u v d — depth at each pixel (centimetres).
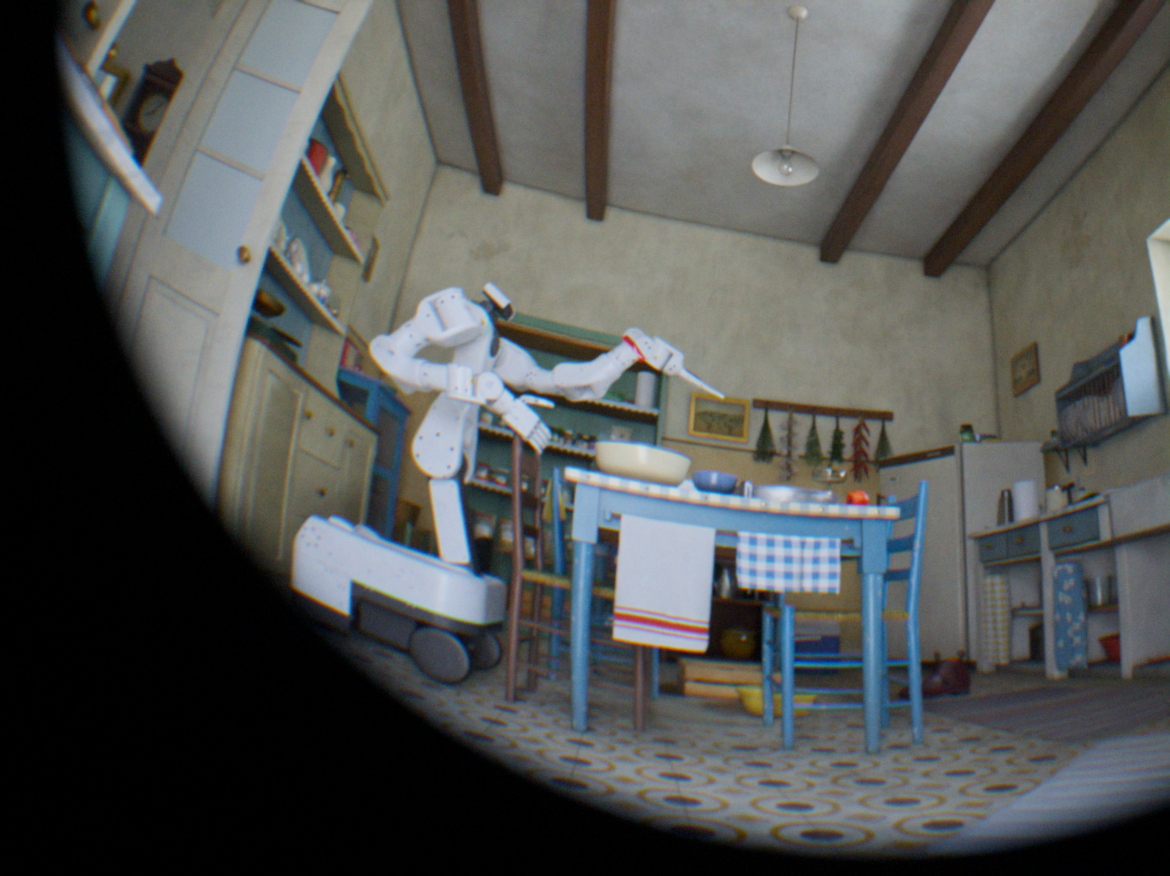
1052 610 244.3
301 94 180.4
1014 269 498.6
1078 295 411.7
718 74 381.5
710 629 309.8
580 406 371.3
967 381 474.0
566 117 409.5
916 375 467.3
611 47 358.9
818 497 172.6
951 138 422.3
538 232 448.4
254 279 139.7
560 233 453.9
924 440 436.4
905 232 500.6
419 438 160.3
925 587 324.4
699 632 128.4
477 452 336.2
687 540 145.3
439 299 178.6
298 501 146.1
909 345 481.1
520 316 372.4
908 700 198.3
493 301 203.0
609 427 379.1
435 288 394.5
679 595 134.5
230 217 146.4
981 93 393.9
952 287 521.4
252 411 129.6
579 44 365.0
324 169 246.5
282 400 150.6
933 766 102.3
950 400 461.0
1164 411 302.2
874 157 422.5
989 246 518.5
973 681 241.0
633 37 361.5
